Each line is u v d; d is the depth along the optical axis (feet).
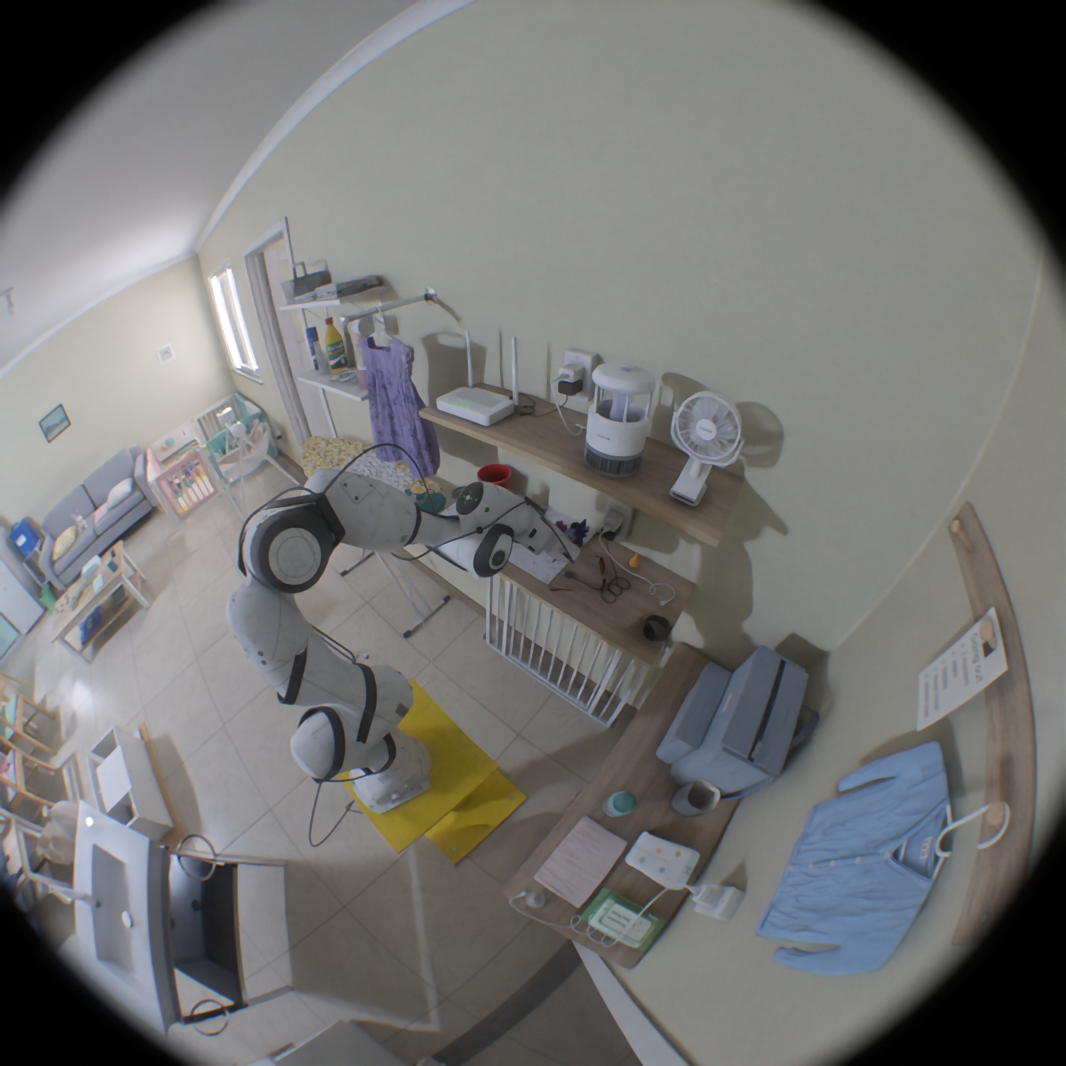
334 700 1.570
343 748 1.607
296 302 3.669
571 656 5.485
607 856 2.173
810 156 0.747
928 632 1.115
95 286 4.098
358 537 1.676
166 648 5.921
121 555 6.067
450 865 3.782
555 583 3.185
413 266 3.007
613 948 1.597
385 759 1.964
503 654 6.171
